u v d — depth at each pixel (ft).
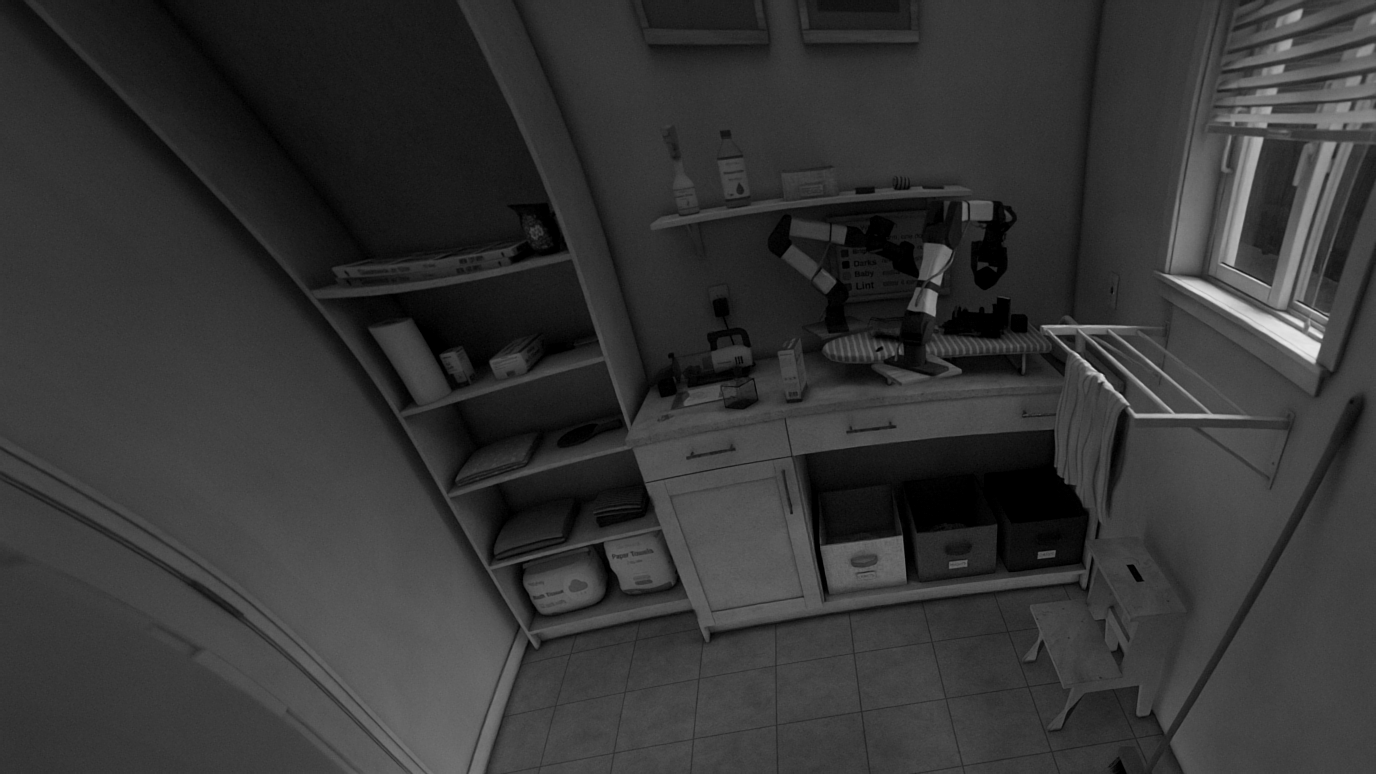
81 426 3.088
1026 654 7.586
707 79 4.353
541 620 7.860
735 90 4.443
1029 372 6.158
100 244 3.384
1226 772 5.691
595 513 6.968
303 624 4.107
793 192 4.874
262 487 3.840
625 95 4.330
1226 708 5.507
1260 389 3.997
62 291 3.195
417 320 5.191
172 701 1.208
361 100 4.134
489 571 6.832
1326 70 2.720
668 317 6.028
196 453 3.489
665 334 6.178
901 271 5.779
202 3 3.888
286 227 4.111
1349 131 2.628
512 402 6.202
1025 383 5.952
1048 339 6.409
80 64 3.618
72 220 3.326
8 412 2.913
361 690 4.749
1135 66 4.135
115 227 3.464
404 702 5.377
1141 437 6.035
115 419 3.203
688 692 7.422
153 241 3.591
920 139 5.031
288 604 3.976
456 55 4.034
